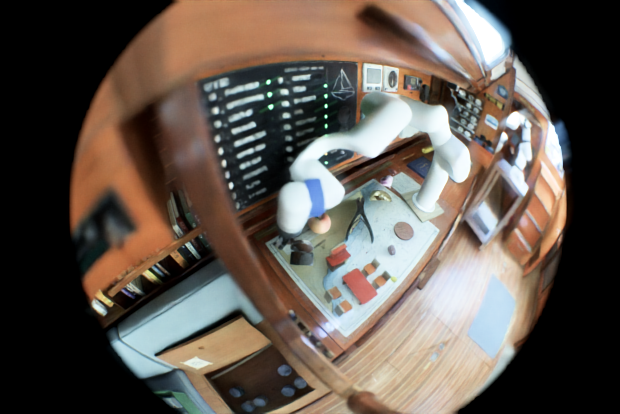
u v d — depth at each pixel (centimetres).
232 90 32.5
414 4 8.9
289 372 82.1
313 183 42.6
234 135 38.8
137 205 11.2
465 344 92.3
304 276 59.5
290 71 37.9
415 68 25.5
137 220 11.8
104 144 6.0
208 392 50.2
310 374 70.9
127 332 27.4
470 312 113.7
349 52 16.7
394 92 66.6
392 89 63.0
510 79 45.2
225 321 61.7
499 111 70.1
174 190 59.6
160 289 47.5
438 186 69.6
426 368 86.4
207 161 15.0
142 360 29.9
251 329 66.5
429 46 11.4
